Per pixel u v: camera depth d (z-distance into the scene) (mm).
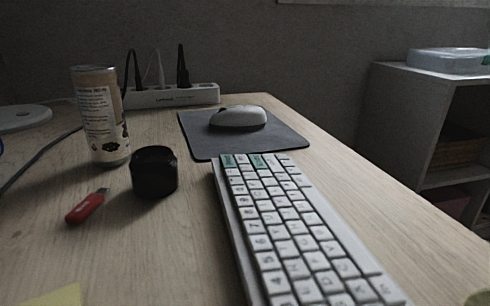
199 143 449
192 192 332
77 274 227
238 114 491
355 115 1199
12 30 765
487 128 1071
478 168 1081
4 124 487
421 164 932
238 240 234
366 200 320
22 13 755
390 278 213
